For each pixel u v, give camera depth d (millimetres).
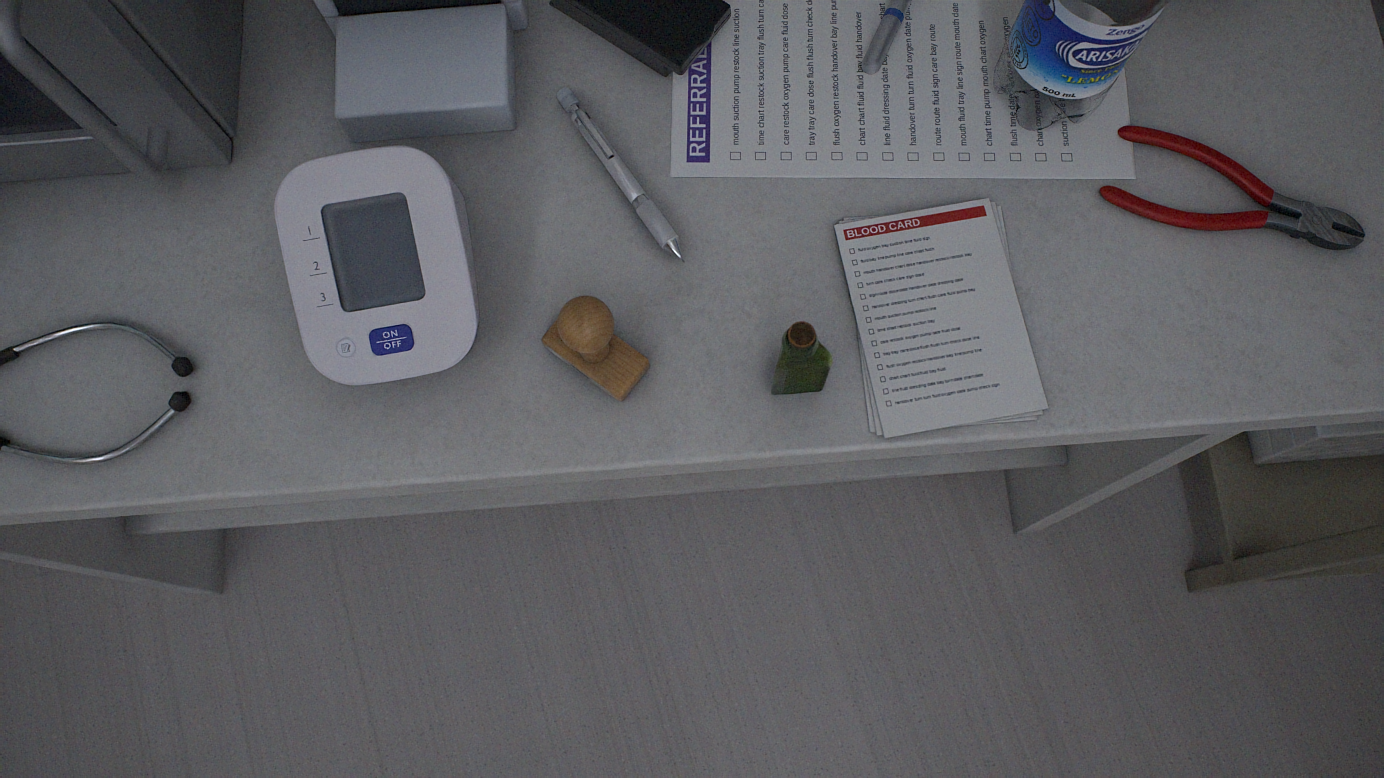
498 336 648
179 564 1387
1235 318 638
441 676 1466
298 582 1508
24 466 633
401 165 597
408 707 1456
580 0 684
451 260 605
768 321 646
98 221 676
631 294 653
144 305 660
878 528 1507
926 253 650
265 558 1518
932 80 688
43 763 1448
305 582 1507
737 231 663
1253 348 633
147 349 651
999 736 1425
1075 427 622
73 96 538
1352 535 1086
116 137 577
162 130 633
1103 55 585
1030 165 670
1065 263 651
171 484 627
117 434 637
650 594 1490
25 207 681
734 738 1434
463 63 662
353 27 672
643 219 657
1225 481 1367
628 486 1259
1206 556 1484
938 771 1415
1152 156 669
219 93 667
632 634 1475
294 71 703
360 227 604
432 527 1524
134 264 667
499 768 1431
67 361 651
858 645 1463
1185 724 1423
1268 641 1450
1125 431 626
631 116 687
